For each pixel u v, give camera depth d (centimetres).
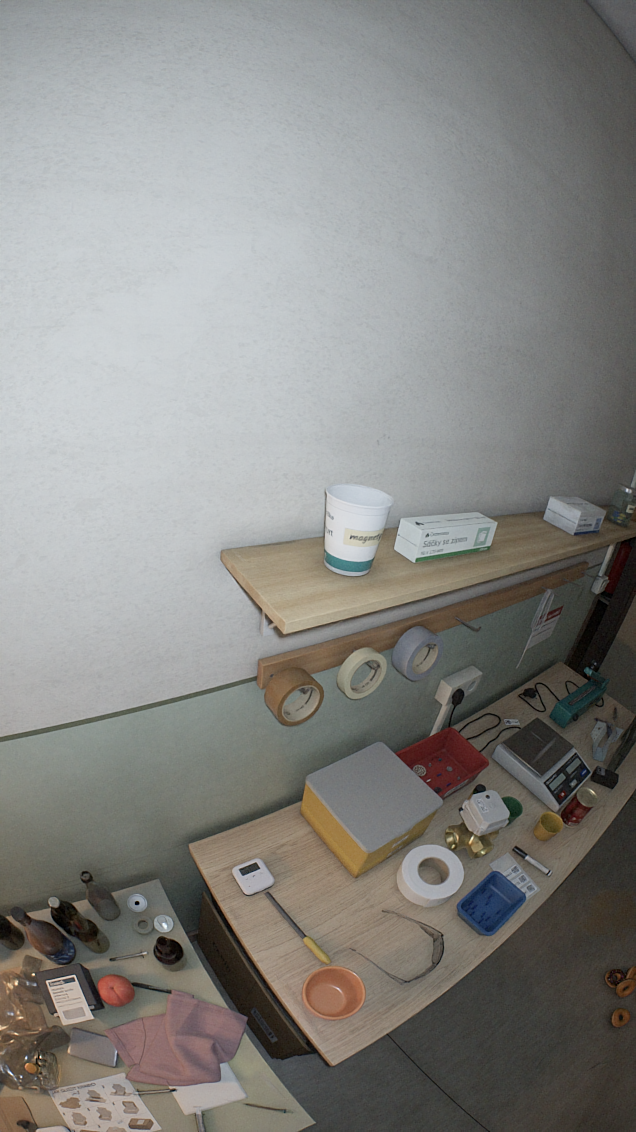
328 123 40.6
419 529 69.6
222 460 59.3
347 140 43.3
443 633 114.4
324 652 87.1
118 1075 43.3
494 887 90.6
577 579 159.0
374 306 60.2
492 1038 98.7
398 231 55.4
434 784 121.3
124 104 27.5
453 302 67.5
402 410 72.9
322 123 40.3
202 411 54.3
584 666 284.9
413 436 77.0
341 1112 71.7
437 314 67.0
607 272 88.0
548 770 120.2
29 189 28.2
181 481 57.3
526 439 97.4
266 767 98.4
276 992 63.8
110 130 28.9
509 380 84.7
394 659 98.2
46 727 60.3
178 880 103.0
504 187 59.8
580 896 158.0
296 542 71.7
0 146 22.9
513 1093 74.1
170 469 55.6
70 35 17.1
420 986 67.3
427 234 58.0
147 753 75.5
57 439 45.1
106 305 40.9
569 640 189.4
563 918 148.0
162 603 64.0
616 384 113.8
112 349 44.0
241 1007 101.7
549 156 60.3
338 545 62.1
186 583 64.9
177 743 78.7
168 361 48.6
